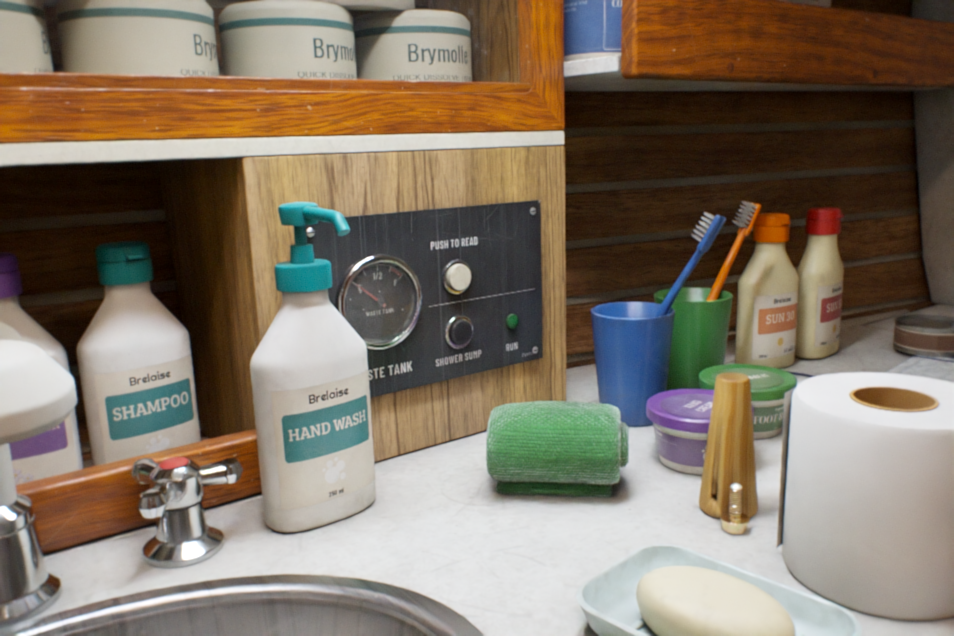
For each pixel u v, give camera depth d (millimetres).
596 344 684
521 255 669
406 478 592
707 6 648
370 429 540
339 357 508
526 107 654
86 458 658
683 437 573
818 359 868
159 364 559
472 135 627
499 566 466
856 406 417
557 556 475
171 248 688
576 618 413
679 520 514
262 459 506
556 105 672
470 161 630
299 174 549
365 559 478
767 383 645
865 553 401
